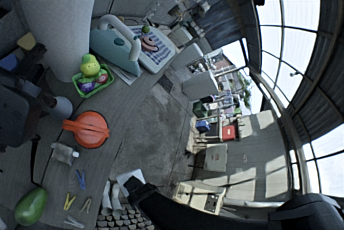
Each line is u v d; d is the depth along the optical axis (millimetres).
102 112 196
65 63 65
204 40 1706
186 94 2177
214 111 3134
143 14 361
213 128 2216
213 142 1970
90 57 99
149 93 1320
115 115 229
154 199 95
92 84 147
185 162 1664
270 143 882
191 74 2970
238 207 619
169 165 1315
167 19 715
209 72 1638
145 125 1159
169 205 76
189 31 1591
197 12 957
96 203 91
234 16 800
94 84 155
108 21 101
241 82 4178
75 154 101
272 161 689
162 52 438
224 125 2008
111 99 224
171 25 1058
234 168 1209
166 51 477
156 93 1438
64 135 95
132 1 176
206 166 1402
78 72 117
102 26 111
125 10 216
